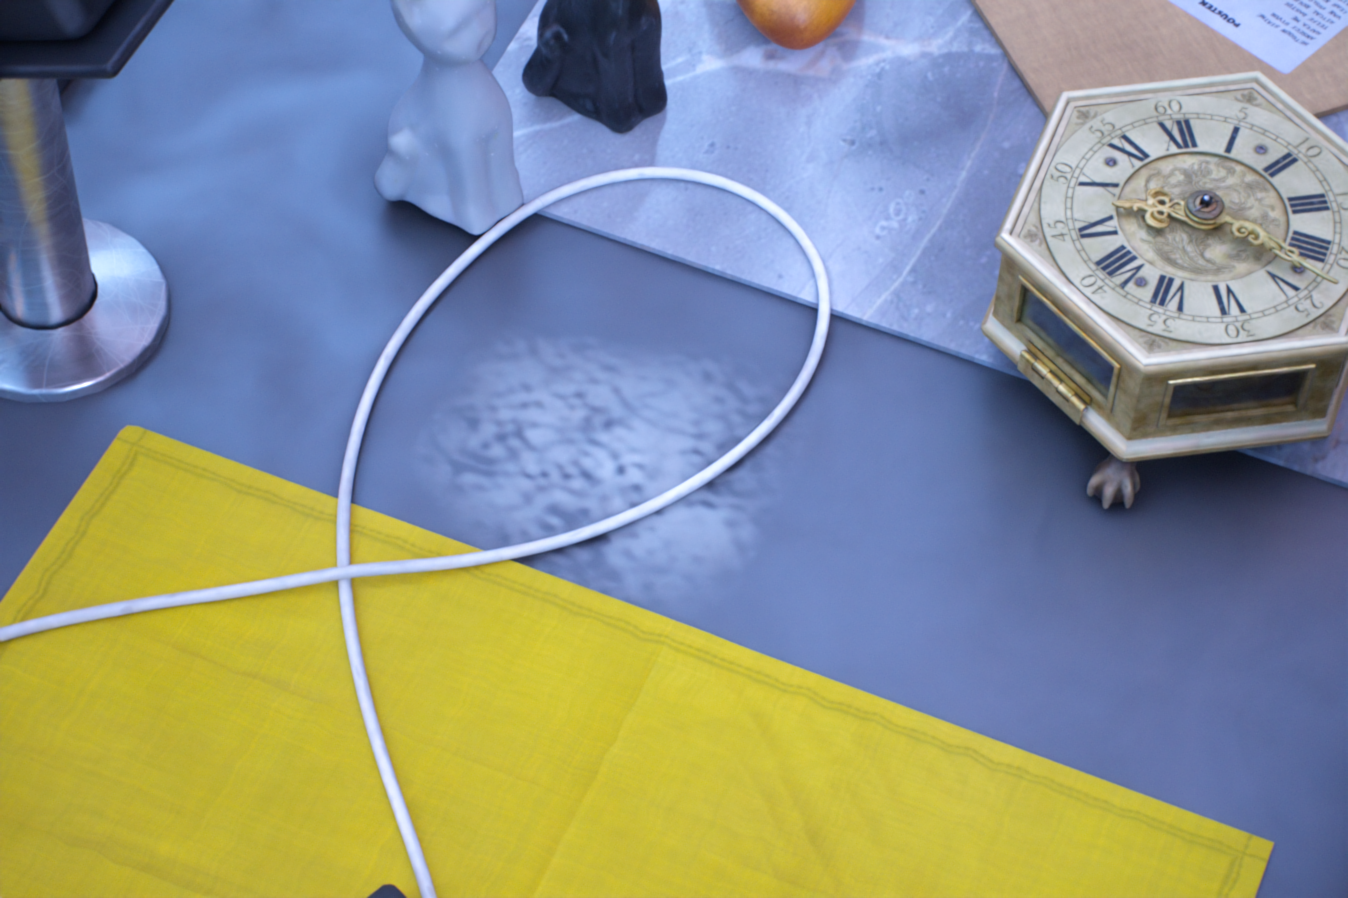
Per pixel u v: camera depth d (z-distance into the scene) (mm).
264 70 1164
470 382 1078
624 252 1116
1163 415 1028
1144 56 1174
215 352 1082
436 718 994
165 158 1136
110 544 1031
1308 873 971
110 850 962
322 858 962
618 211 1124
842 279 1108
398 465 1055
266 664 1004
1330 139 1062
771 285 1105
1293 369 1019
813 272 1109
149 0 914
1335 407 1054
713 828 972
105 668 1001
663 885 960
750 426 1070
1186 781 989
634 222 1121
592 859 964
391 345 1081
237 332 1088
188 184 1129
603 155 1140
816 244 1117
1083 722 1001
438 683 1002
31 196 1023
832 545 1041
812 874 964
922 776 986
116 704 993
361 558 1030
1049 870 967
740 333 1095
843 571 1034
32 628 1006
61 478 1047
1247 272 1029
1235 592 1034
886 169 1140
